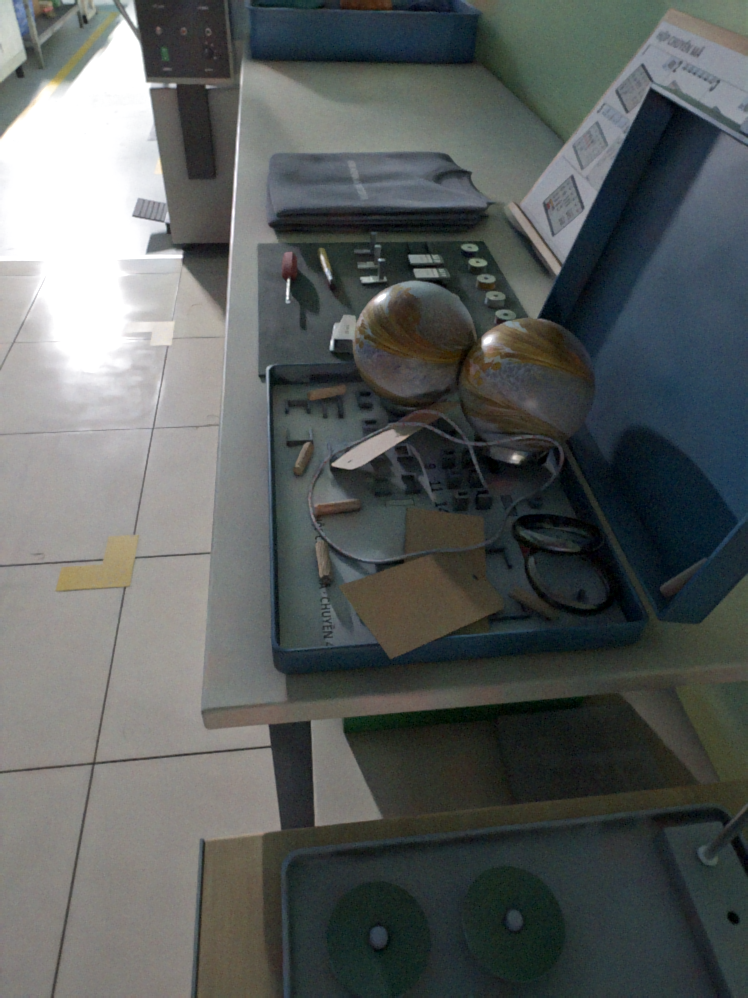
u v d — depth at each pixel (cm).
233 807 121.0
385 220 106.3
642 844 45.9
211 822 119.0
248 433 69.1
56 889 110.5
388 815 91.4
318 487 62.3
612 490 59.8
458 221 107.2
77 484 180.1
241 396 73.7
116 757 126.8
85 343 230.6
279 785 63.6
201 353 228.9
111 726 131.2
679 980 40.4
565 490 63.1
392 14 188.0
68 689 136.5
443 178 118.8
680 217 57.7
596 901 43.3
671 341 56.8
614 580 53.7
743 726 100.6
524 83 173.0
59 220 304.1
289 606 52.3
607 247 67.6
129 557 162.3
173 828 118.0
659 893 43.7
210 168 260.8
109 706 134.2
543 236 103.6
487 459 66.1
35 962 103.2
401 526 59.1
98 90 465.1
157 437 195.7
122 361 223.6
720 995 39.5
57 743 128.3
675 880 43.7
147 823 118.5
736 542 44.4
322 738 99.0
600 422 65.0
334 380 74.6
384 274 93.4
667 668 50.7
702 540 50.8
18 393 208.5
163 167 261.3
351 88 172.5
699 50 88.3
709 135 55.6
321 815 91.1
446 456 63.7
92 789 122.4
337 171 116.8
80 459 187.4
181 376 218.5
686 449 53.6
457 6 211.4
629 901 43.3
